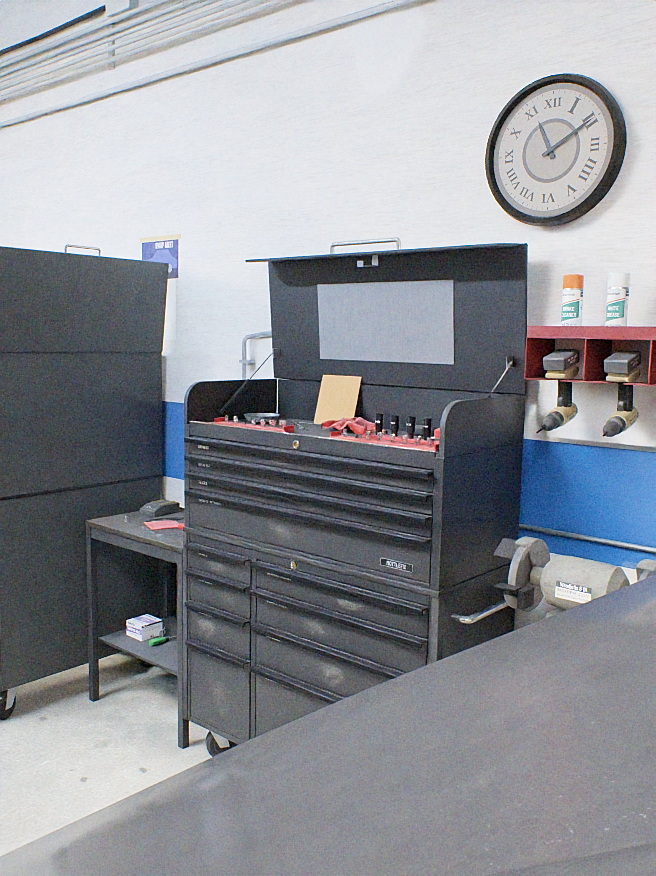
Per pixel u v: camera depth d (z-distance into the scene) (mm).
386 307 3192
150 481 4236
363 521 2733
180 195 4063
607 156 2632
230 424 3241
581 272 2758
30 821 2999
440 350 3063
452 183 3053
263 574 3071
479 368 2972
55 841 774
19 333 3592
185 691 3434
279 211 3637
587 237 2734
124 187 4353
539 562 2593
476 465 2659
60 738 3616
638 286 2638
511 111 2836
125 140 4314
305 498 2854
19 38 4902
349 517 2771
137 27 4062
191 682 3410
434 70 3063
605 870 152
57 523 3846
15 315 3559
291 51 3514
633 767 266
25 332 3612
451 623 2635
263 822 419
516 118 2826
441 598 2566
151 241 4238
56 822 2996
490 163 2890
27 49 4855
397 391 3221
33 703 3951
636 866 147
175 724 3768
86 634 4028
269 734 737
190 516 3324
